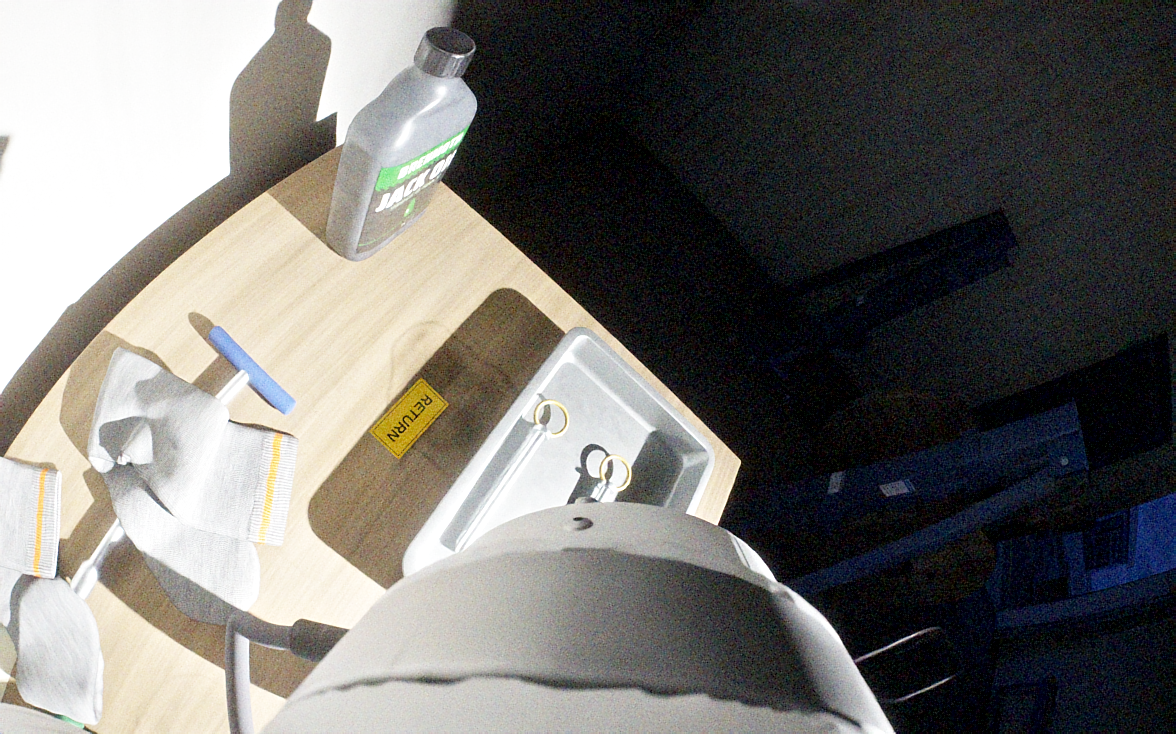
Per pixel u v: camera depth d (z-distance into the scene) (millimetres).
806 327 1870
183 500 250
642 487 510
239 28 241
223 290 342
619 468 502
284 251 382
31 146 129
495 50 687
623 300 1837
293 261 385
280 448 332
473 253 491
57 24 83
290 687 282
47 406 224
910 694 1077
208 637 261
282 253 380
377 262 430
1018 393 2042
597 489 480
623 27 1087
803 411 2199
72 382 243
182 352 310
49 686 140
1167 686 1246
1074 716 2199
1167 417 1329
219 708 244
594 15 858
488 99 869
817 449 2092
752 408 2063
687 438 528
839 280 1963
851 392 2658
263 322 357
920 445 1687
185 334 315
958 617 2980
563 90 1239
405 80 275
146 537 248
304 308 381
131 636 222
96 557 216
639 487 508
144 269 358
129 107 201
